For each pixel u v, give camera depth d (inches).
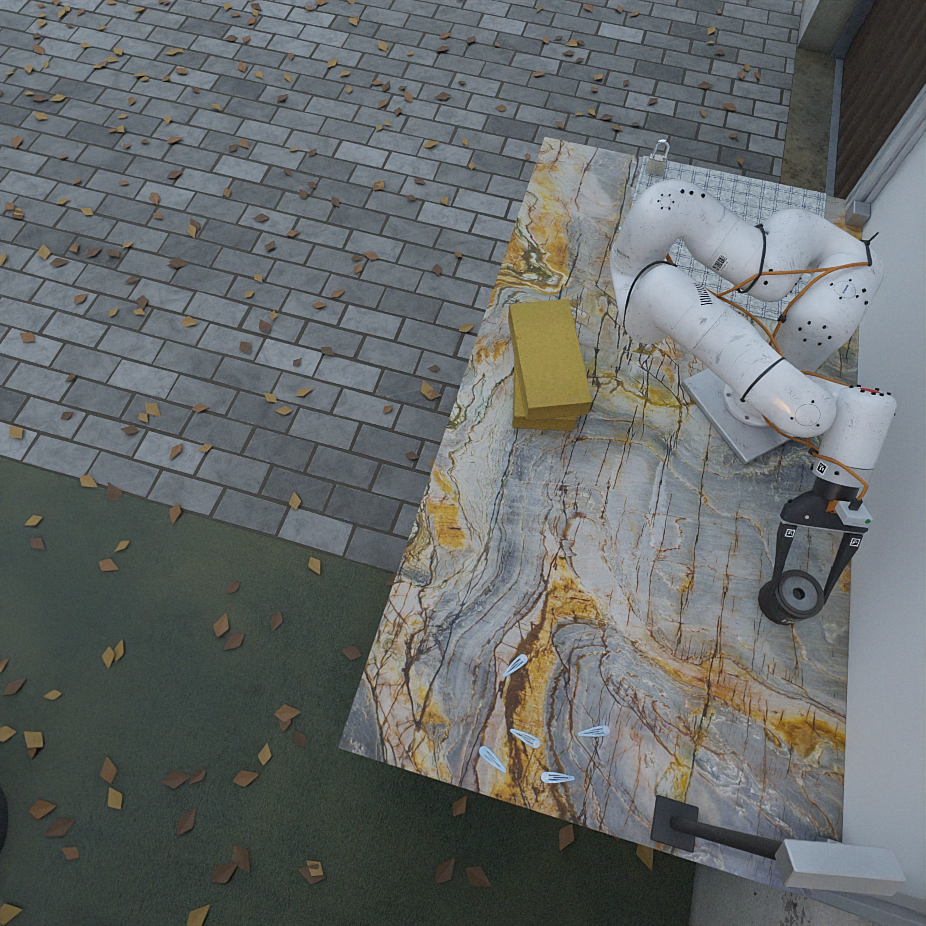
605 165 59.82
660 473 46.70
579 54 110.26
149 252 90.59
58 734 64.31
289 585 70.97
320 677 66.97
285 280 88.75
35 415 79.33
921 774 32.21
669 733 39.37
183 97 104.11
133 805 61.80
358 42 110.69
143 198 94.77
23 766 63.06
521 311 48.13
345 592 70.75
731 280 39.92
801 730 39.56
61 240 91.21
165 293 87.56
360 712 39.59
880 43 94.46
